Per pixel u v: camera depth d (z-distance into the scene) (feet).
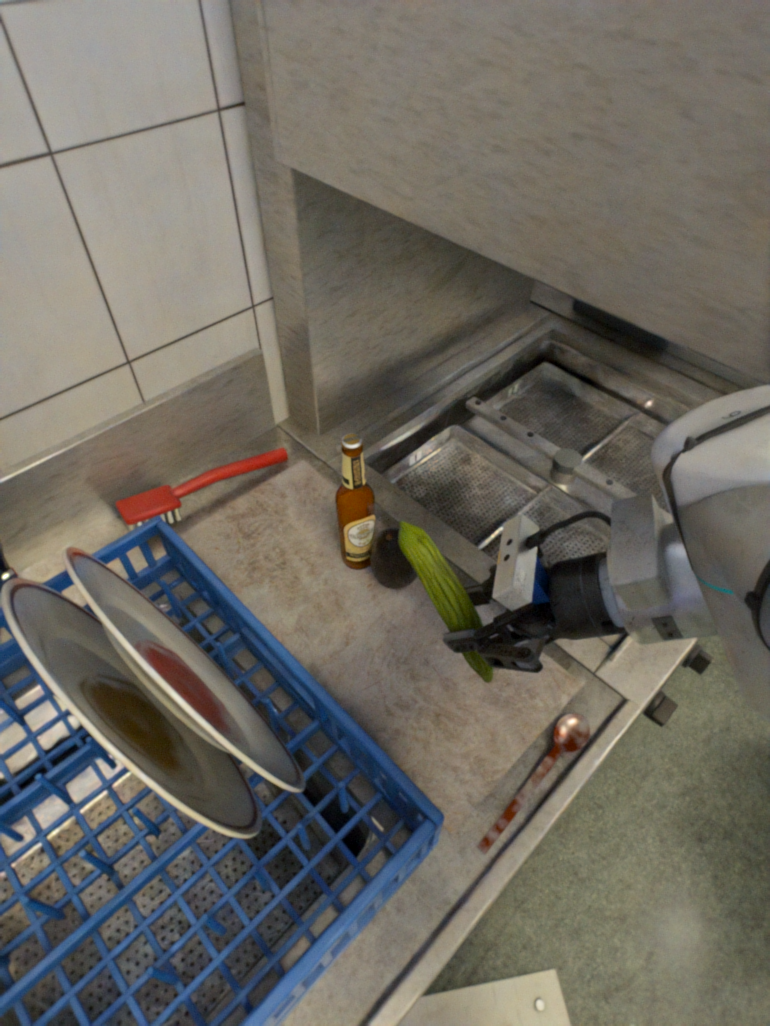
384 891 1.909
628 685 2.460
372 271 2.976
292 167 2.223
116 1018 2.401
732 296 1.365
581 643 2.581
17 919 2.608
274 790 2.522
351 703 2.385
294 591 2.721
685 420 1.282
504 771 2.224
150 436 2.880
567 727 2.332
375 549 2.541
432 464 3.738
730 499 1.062
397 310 3.271
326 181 2.128
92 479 2.785
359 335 3.166
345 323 3.043
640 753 5.107
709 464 1.106
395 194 1.928
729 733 5.226
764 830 4.738
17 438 2.503
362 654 2.523
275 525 2.968
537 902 4.411
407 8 1.570
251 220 2.707
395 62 1.678
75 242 2.250
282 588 2.731
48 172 2.072
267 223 2.670
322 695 2.068
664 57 1.225
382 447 3.479
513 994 4.041
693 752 5.118
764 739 5.197
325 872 2.727
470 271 3.541
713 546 1.083
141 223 2.379
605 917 4.357
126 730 1.677
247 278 2.865
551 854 4.611
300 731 2.319
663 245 1.415
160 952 1.844
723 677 5.560
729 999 4.073
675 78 1.230
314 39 1.840
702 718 5.309
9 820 2.075
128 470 2.899
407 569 2.570
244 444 3.350
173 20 2.088
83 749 2.172
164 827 2.840
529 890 4.458
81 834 2.819
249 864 2.745
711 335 1.444
